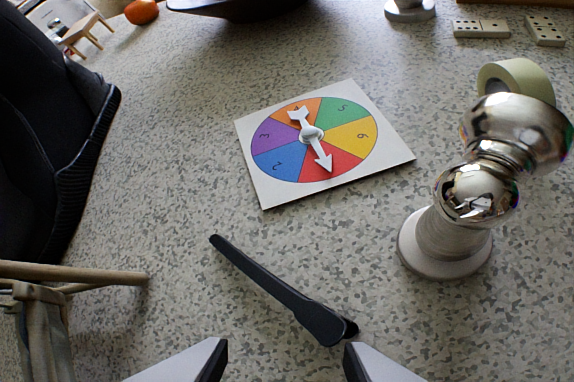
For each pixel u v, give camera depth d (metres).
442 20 0.237
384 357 0.075
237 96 0.263
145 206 0.236
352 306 0.155
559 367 0.106
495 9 0.225
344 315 0.154
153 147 0.268
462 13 0.234
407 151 0.182
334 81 0.236
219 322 0.173
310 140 0.203
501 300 0.132
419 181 0.176
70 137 0.262
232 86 0.273
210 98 0.275
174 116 0.280
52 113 0.245
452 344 0.130
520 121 0.070
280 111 0.231
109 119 0.315
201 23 0.375
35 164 0.225
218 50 0.317
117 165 0.274
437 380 0.124
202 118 0.264
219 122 0.254
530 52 0.192
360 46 0.248
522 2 0.215
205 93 0.282
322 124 0.212
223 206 0.211
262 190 0.202
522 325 0.123
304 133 0.203
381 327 0.146
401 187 0.178
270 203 0.195
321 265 0.172
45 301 0.143
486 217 0.072
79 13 1.314
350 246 0.172
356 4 0.287
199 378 0.063
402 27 0.246
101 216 0.249
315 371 0.144
